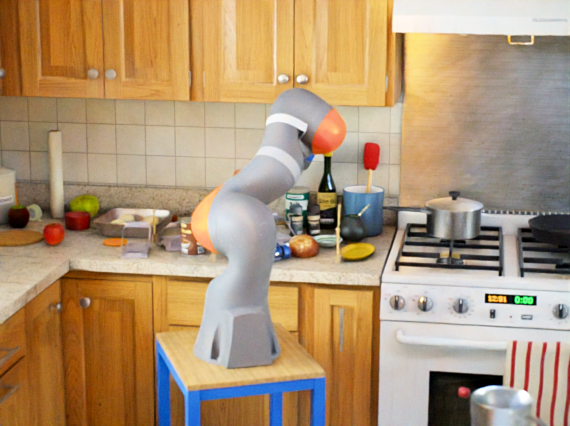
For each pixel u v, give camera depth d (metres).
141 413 3.898
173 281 3.759
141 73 3.924
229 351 3.208
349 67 3.806
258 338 3.222
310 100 3.437
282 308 3.720
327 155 4.109
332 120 3.437
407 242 3.875
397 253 3.840
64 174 4.377
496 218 4.078
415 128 4.129
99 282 3.822
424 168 4.154
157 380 3.531
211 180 4.292
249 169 3.320
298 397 3.798
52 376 3.812
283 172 3.319
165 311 3.807
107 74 3.905
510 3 3.566
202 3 3.857
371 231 4.048
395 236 4.060
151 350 3.844
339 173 4.211
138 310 3.821
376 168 4.186
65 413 3.943
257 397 3.799
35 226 4.172
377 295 3.683
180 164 4.297
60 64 3.958
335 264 3.720
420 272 3.678
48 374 3.776
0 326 3.328
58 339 3.848
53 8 3.920
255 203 3.227
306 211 4.143
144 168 4.323
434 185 4.161
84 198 4.275
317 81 3.839
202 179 4.296
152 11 3.869
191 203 4.309
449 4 3.592
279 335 3.494
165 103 4.257
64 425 3.938
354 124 4.164
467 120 4.094
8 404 3.415
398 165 4.171
